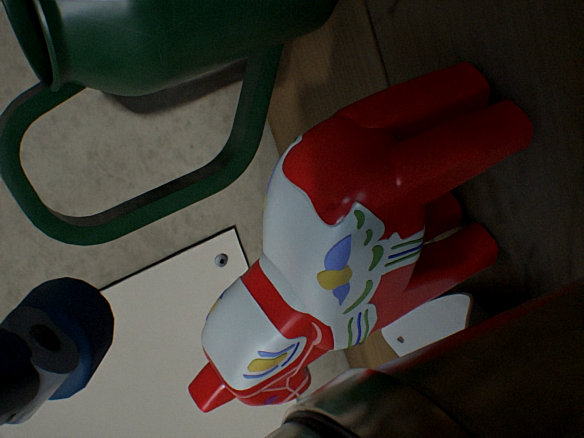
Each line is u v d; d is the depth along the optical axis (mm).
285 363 320
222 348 321
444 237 387
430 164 279
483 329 165
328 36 403
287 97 473
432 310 403
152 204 398
